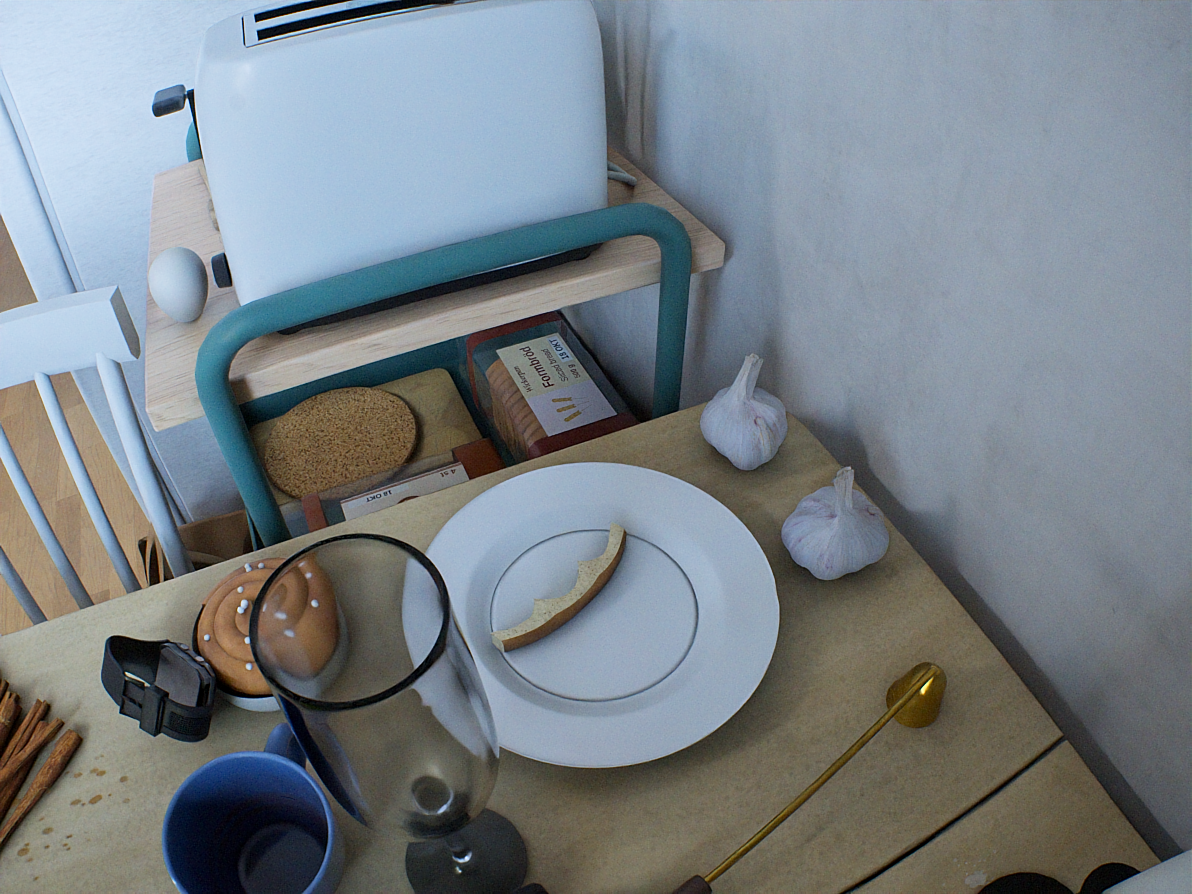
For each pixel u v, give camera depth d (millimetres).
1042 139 318
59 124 664
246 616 402
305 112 402
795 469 522
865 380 520
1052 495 387
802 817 356
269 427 956
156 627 433
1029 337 372
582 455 533
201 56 392
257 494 514
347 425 943
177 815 299
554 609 424
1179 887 198
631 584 450
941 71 361
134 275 821
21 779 349
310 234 453
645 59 641
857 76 422
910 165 412
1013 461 410
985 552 453
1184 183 255
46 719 381
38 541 1398
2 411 1689
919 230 425
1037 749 370
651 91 653
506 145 465
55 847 328
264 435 946
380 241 474
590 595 435
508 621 434
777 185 539
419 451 925
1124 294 305
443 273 468
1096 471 352
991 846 334
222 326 430
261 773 329
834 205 489
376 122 422
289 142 410
